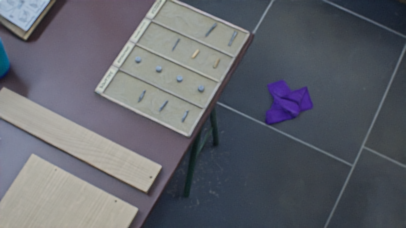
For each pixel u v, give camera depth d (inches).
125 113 75.49
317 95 111.00
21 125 73.90
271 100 110.48
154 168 71.88
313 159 105.96
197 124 75.00
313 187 103.89
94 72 77.76
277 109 108.98
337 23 117.40
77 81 77.22
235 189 103.65
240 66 113.23
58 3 82.04
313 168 105.29
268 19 117.50
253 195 103.25
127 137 74.21
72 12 81.45
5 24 78.35
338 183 104.21
